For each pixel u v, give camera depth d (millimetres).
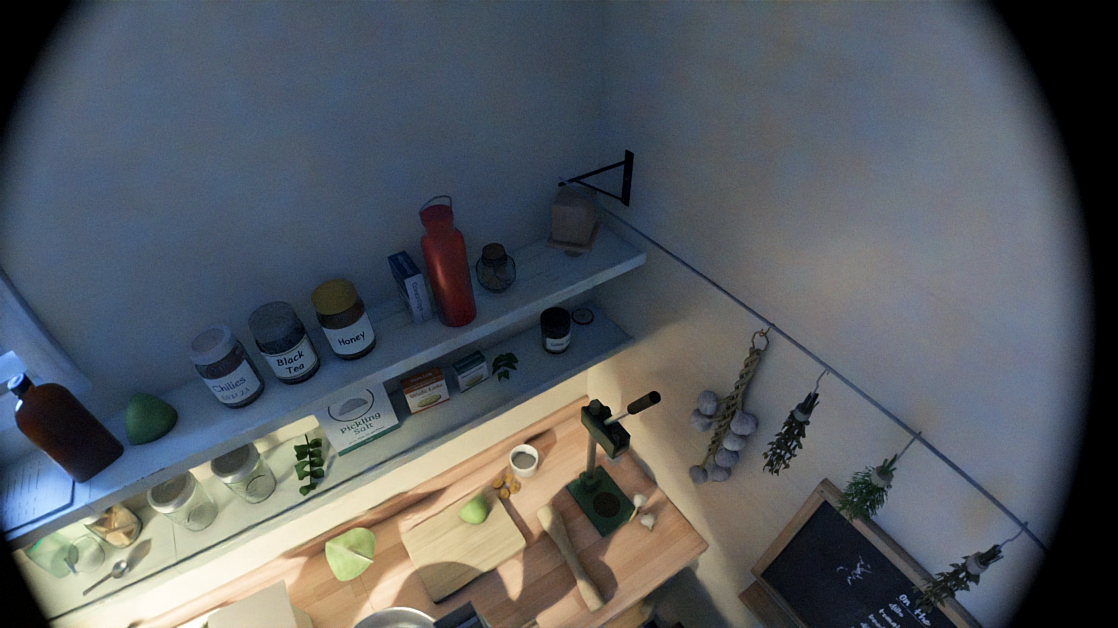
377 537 1375
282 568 1294
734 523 1166
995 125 428
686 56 747
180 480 857
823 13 537
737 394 946
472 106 839
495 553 1313
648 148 913
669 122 840
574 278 999
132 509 933
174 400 815
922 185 524
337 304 779
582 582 1226
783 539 984
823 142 613
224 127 654
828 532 867
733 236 820
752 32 631
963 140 464
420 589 1267
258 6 589
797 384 823
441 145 852
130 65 546
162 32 546
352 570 1169
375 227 878
